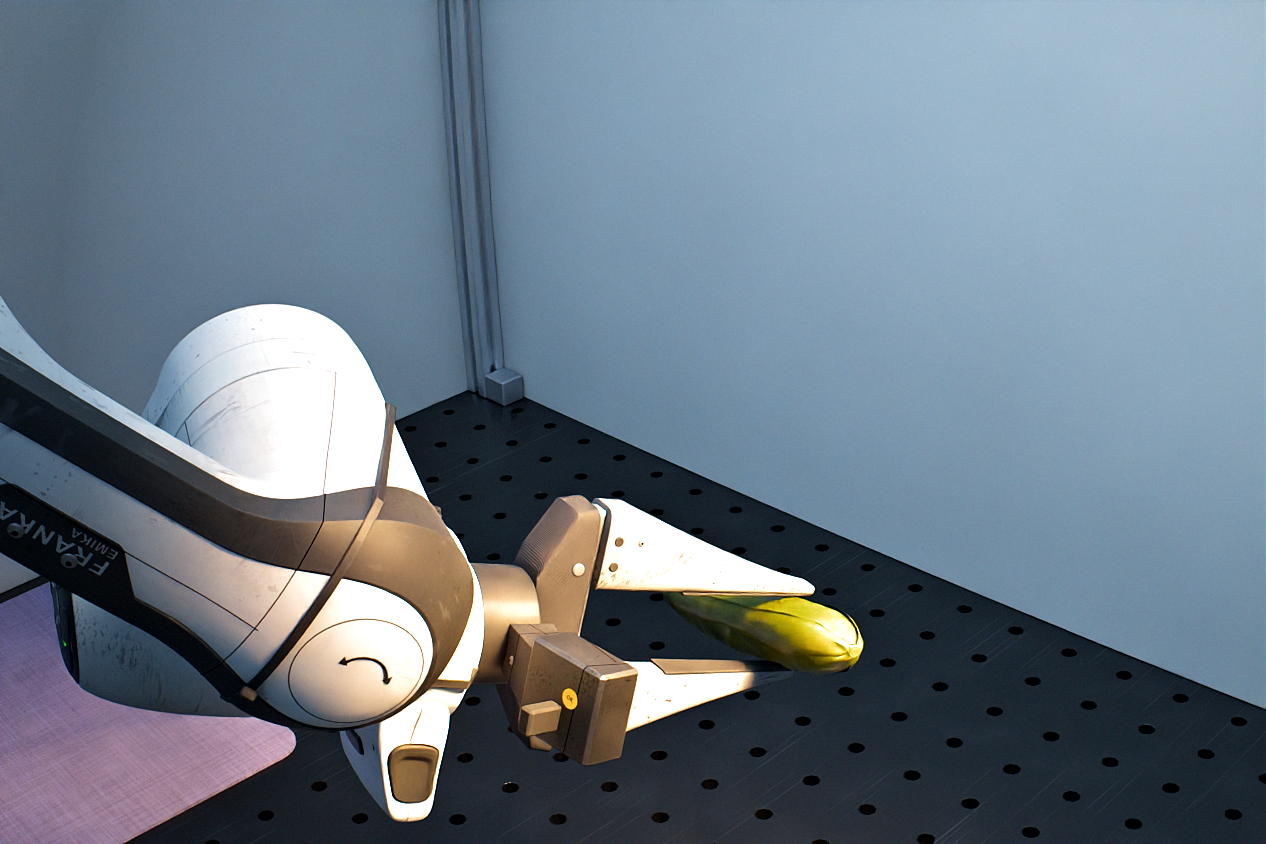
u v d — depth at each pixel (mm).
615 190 1541
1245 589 1248
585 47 1509
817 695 1275
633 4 1455
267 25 1426
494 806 1129
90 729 1151
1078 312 1266
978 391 1348
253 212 1464
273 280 1501
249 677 522
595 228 1574
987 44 1242
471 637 680
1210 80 1140
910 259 1349
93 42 1281
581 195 1573
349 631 525
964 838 1126
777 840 1116
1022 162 1255
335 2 1481
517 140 1609
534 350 1691
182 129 1378
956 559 1418
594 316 1614
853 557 1464
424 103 1598
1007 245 1287
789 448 1501
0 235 1247
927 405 1385
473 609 683
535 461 1601
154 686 598
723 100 1422
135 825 1057
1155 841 1126
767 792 1164
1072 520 1329
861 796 1165
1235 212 1160
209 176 1414
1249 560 1238
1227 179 1156
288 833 1077
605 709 665
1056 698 1281
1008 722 1251
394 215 1602
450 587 556
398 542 537
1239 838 1129
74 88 1276
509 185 1637
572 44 1519
